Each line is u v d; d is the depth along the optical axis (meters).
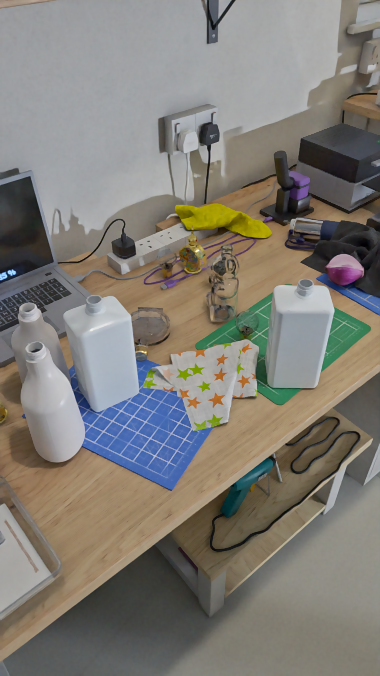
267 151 1.567
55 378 0.758
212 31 1.220
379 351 1.012
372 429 1.459
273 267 1.227
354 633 1.318
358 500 1.594
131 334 0.834
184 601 1.378
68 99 1.087
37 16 0.967
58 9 0.984
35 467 0.821
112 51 1.094
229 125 1.414
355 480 1.646
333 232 1.254
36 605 0.667
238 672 1.256
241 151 1.496
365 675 1.249
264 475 1.158
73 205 1.228
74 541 0.730
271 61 1.392
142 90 1.188
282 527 1.467
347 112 1.721
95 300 0.810
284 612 1.356
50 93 1.056
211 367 0.971
